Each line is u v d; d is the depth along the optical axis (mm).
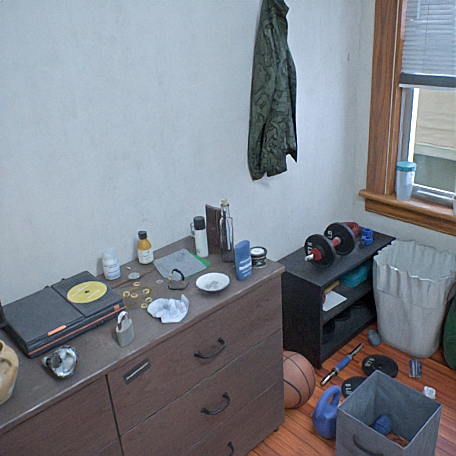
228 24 1869
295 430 2058
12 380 1176
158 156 1813
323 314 2326
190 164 1925
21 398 1209
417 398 1859
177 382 1509
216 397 1659
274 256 2440
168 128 1810
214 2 1800
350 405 1879
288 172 2341
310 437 2021
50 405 1206
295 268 2333
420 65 2276
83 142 1599
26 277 1590
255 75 1962
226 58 1906
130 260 1852
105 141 1652
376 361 2379
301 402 2079
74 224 1655
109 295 1495
